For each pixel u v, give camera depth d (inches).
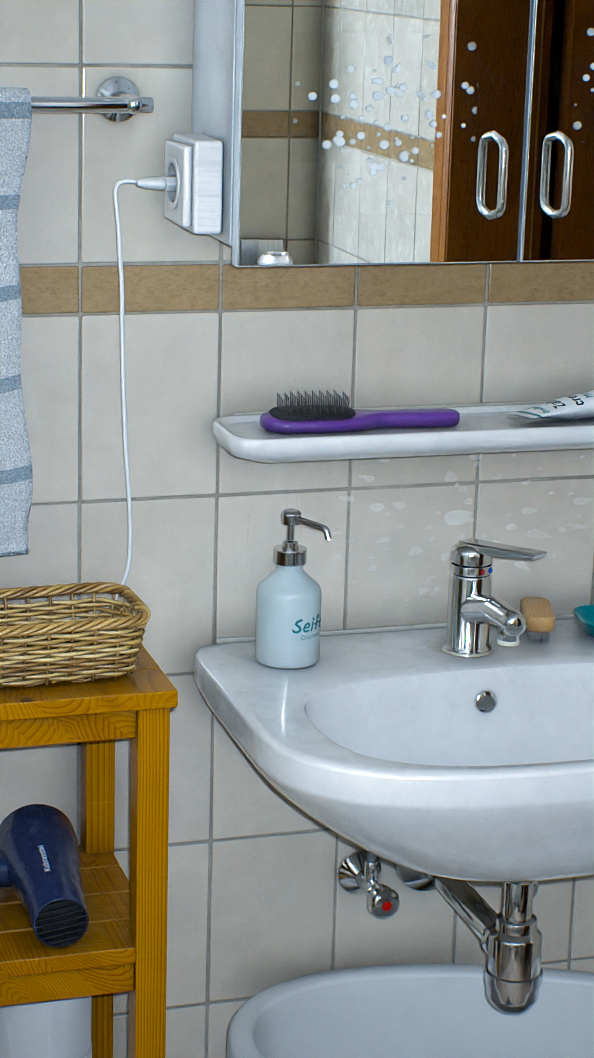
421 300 94.44
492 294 95.35
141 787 84.26
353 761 82.15
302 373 93.68
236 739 87.76
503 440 91.88
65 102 84.62
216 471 93.71
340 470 95.34
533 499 98.48
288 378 93.55
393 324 94.37
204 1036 100.51
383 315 94.13
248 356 92.76
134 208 89.70
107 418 91.62
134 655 84.31
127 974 86.39
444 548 97.80
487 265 94.99
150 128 89.06
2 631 81.41
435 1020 101.50
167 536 93.76
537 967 91.51
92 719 83.20
